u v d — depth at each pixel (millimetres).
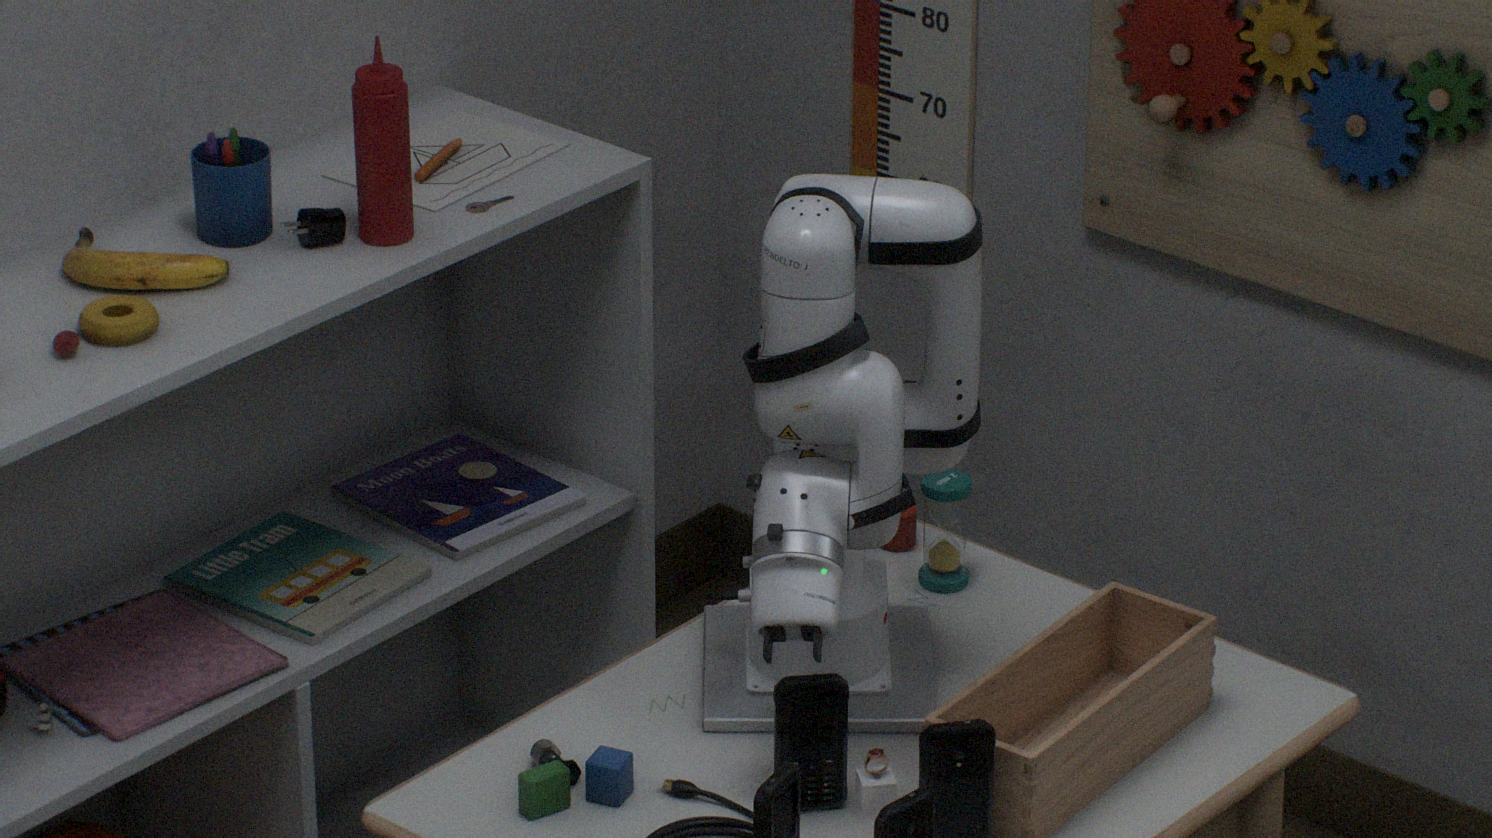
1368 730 4377
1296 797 4473
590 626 4422
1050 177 4394
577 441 4329
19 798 3762
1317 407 4267
